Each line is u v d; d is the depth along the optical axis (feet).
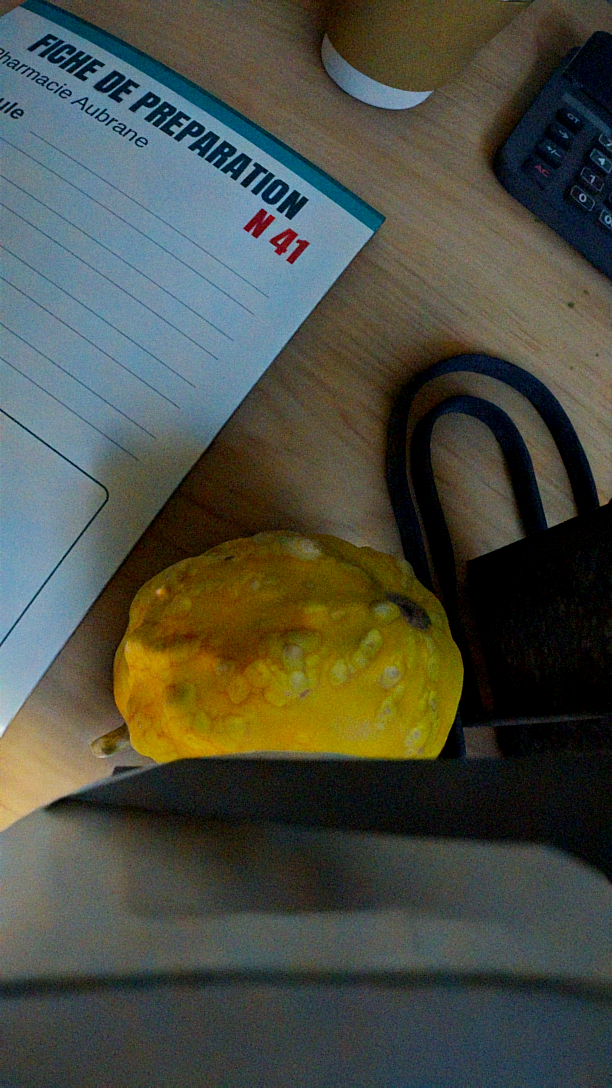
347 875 0.179
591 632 0.591
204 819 0.206
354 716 0.468
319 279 0.750
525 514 0.799
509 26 0.999
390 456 0.758
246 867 0.182
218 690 0.480
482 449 0.811
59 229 0.678
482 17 0.679
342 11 0.751
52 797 0.618
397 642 0.487
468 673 0.743
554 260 0.903
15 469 0.626
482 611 0.735
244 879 0.176
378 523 0.757
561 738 0.641
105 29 0.782
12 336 0.646
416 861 0.189
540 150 0.886
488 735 0.749
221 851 0.189
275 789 0.184
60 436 0.643
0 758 0.611
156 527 0.690
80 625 0.653
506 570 0.701
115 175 0.706
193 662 0.492
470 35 0.714
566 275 0.904
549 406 0.821
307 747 0.477
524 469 0.791
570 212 0.887
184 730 0.486
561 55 1.021
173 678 0.496
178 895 0.171
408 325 0.814
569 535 0.613
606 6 1.124
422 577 0.728
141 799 0.203
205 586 0.511
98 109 0.716
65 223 0.681
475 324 0.842
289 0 0.875
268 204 0.751
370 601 0.494
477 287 0.855
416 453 0.764
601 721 0.590
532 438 0.835
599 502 0.847
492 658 0.730
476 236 0.871
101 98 0.719
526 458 0.788
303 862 0.184
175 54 0.801
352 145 0.845
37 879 0.191
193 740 0.487
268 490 0.729
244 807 0.173
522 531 0.806
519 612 0.677
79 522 0.634
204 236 0.721
